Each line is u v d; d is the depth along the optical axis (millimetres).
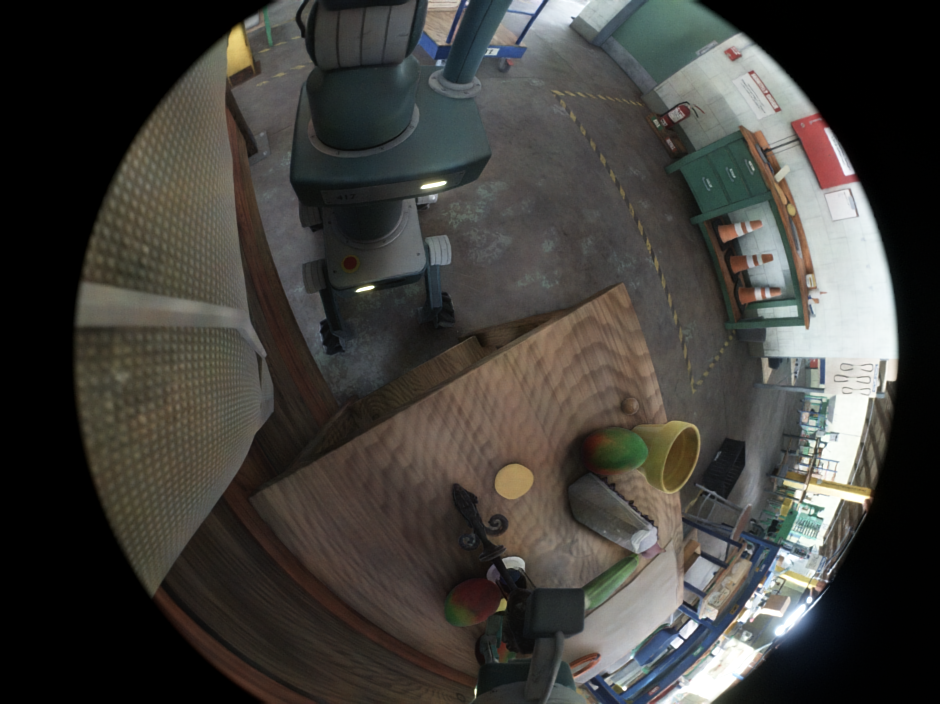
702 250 1829
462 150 331
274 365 527
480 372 322
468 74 286
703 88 1104
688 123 1509
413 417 299
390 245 661
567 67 1425
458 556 315
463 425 316
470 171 367
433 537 305
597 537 389
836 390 1150
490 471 327
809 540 3659
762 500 2996
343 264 623
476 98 1193
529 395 341
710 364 1838
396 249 666
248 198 668
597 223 1430
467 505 286
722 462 1826
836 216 673
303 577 231
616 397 387
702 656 915
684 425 313
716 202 1466
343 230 594
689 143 1650
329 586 257
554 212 1338
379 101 215
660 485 303
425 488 303
